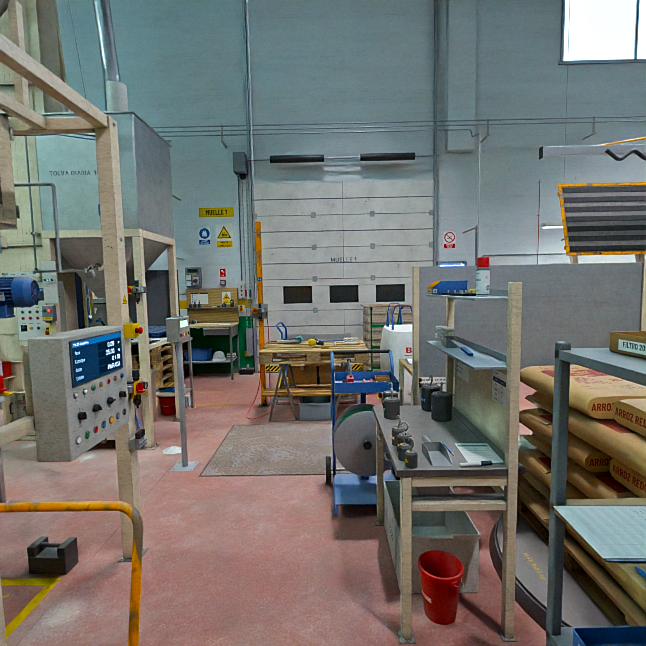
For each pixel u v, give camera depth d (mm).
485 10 6760
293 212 7012
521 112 6899
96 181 3688
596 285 2822
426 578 1816
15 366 4150
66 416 1528
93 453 3814
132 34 6838
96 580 2141
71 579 2152
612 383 2045
